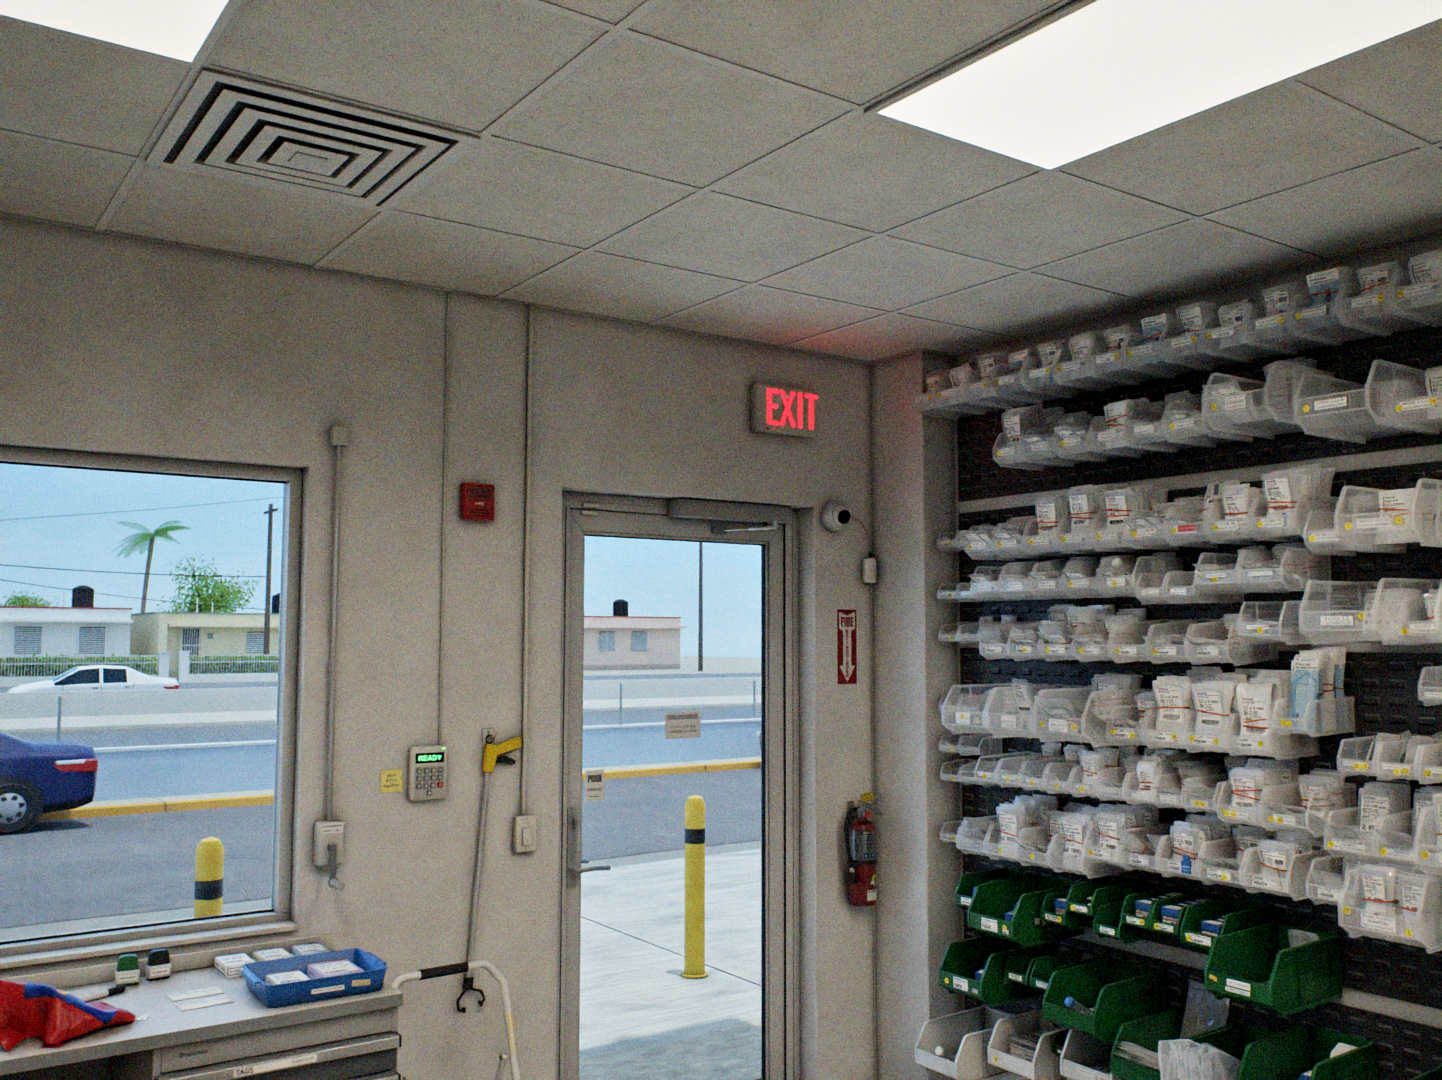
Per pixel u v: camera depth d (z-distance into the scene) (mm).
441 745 3983
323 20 2310
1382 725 3571
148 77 2548
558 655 4268
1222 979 3539
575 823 4346
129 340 3543
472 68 2504
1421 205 3286
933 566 4913
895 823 4946
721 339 4754
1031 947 4427
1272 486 3627
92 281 3497
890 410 5083
